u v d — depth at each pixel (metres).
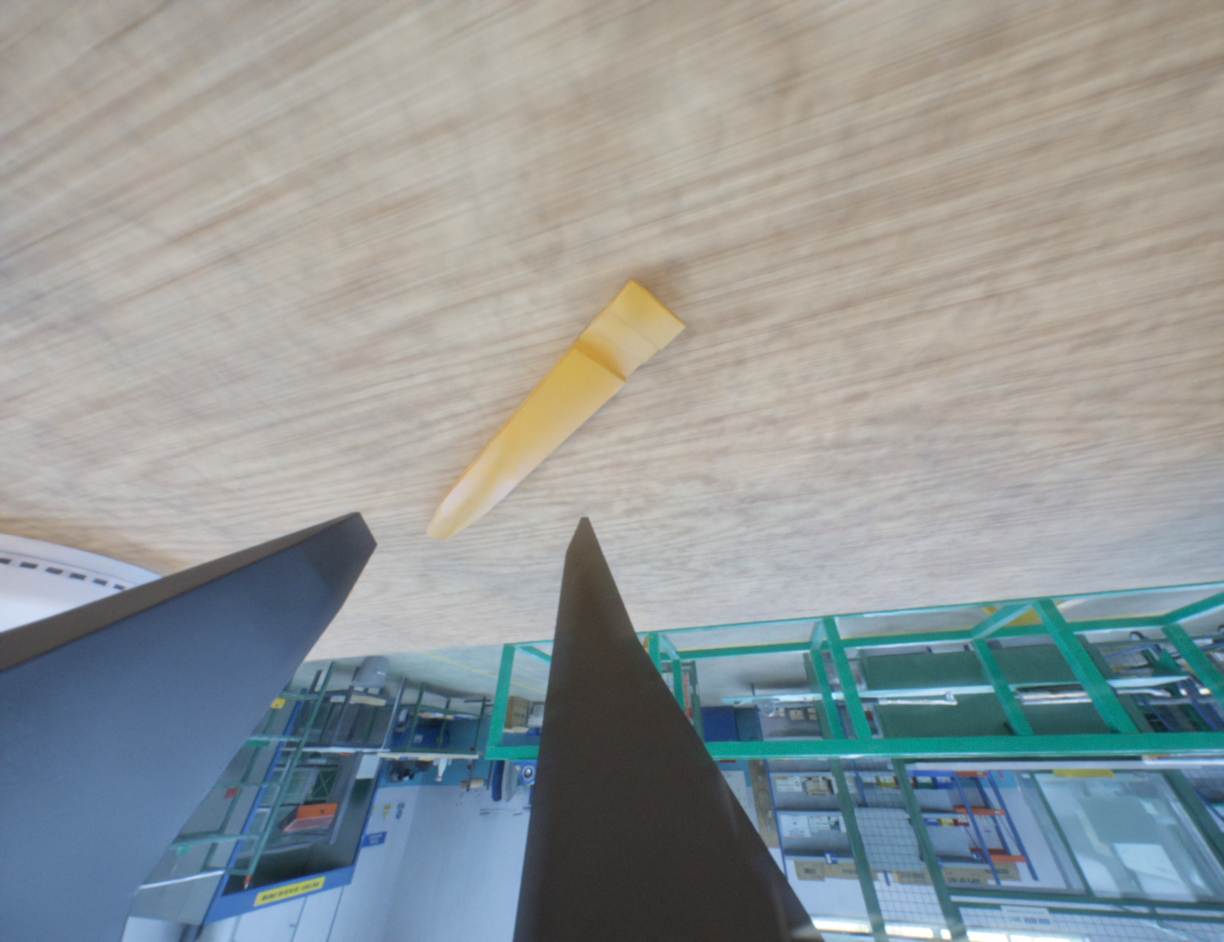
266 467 0.124
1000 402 0.103
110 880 0.050
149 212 0.067
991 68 0.054
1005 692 1.518
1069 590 0.215
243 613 0.062
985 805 5.988
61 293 0.078
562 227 0.069
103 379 0.095
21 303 0.080
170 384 0.097
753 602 0.227
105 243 0.071
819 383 0.098
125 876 0.052
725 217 0.068
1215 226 0.070
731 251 0.073
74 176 0.063
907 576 0.197
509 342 0.088
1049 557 0.180
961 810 5.654
